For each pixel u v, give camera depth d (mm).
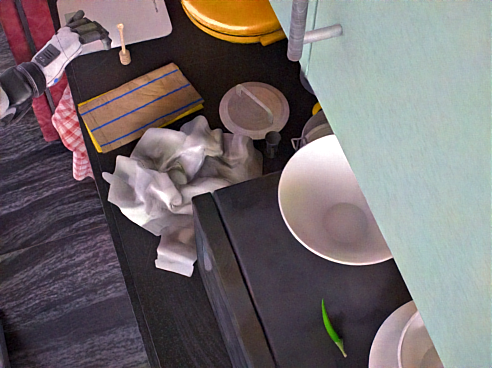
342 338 936
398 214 592
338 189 1019
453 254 510
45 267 2140
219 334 1213
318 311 954
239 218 1019
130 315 2074
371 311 955
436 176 503
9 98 1248
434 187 511
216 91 1457
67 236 2192
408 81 503
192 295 1246
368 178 637
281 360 921
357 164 655
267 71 1484
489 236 451
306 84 1449
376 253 932
